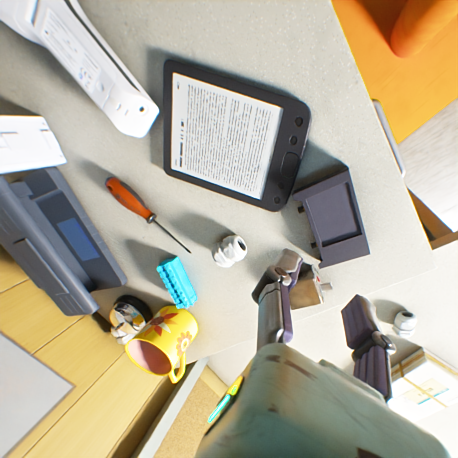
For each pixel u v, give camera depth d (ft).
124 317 1.537
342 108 0.818
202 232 1.212
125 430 1.695
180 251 1.309
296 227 1.079
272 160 0.928
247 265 1.252
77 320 1.702
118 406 1.709
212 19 0.777
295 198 0.937
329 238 0.998
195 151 0.985
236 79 0.846
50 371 1.486
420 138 3.177
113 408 1.681
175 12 0.790
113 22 0.844
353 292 1.184
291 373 0.164
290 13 0.727
